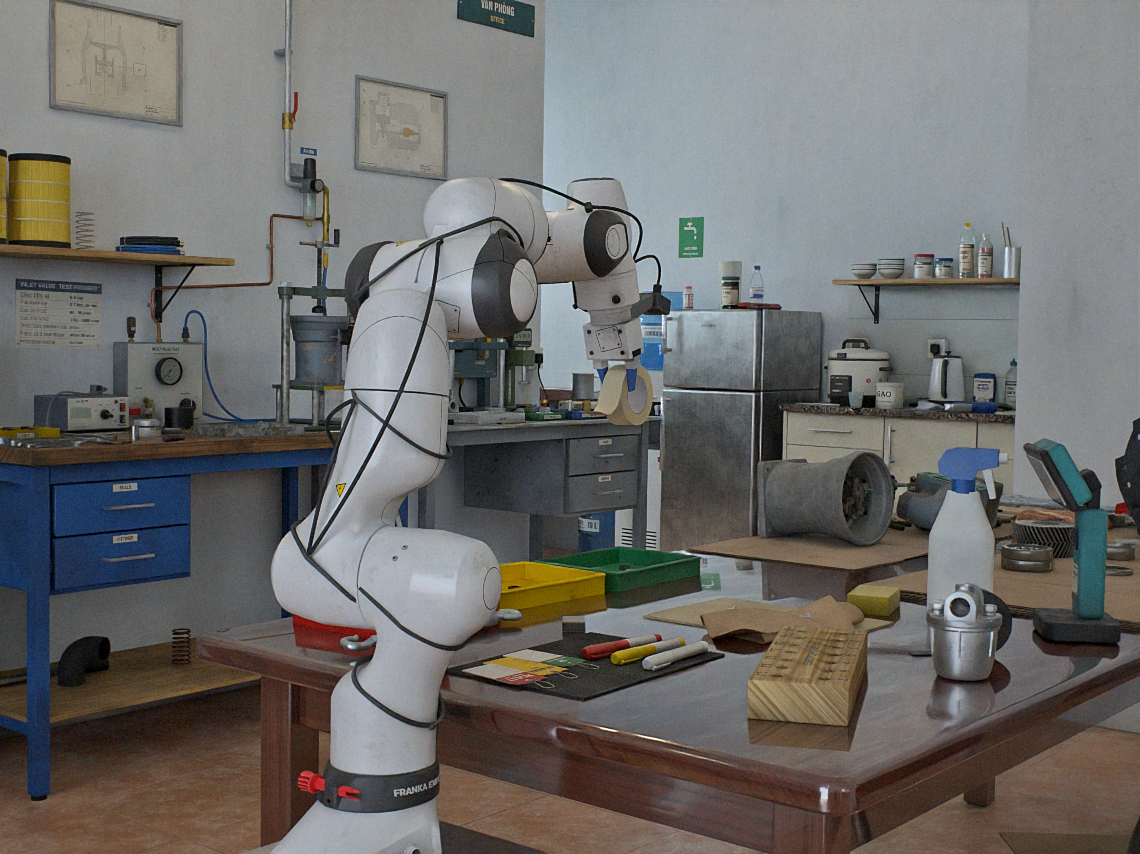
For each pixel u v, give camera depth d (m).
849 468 2.953
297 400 4.914
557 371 8.041
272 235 4.774
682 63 7.453
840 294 6.928
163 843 3.333
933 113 6.602
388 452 1.510
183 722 4.362
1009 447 5.841
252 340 4.760
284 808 1.963
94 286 4.310
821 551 2.791
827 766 1.398
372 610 1.508
